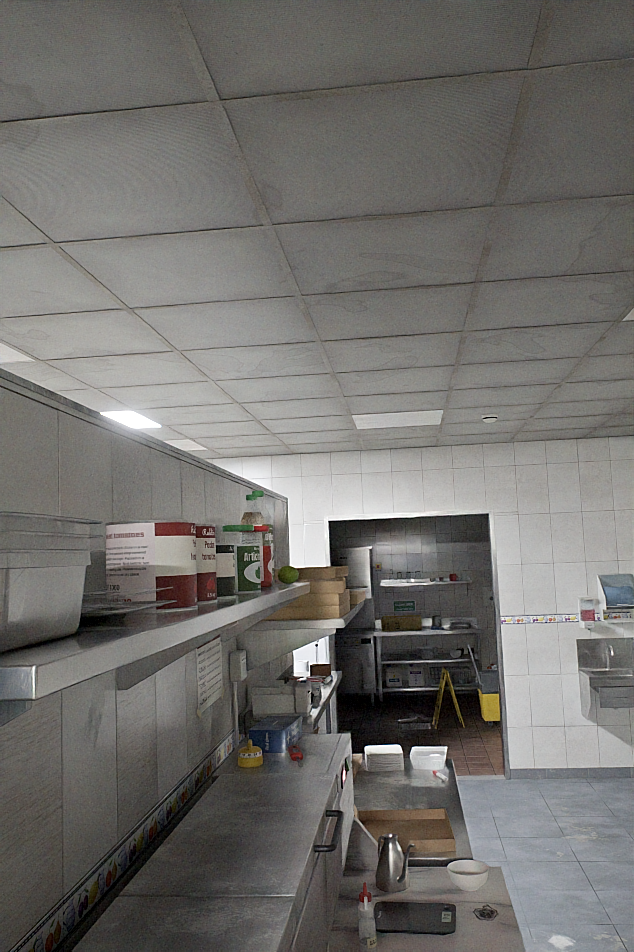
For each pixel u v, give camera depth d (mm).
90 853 1465
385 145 1766
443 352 3627
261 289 2675
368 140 1742
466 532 10752
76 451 1494
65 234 2169
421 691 10625
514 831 5345
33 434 1325
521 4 1326
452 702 9979
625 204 2124
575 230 2285
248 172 1857
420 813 2966
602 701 6131
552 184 1990
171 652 1627
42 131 1651
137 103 1565
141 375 3828
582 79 1546
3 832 1165
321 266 2487
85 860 1441
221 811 1811
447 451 6841
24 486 1284
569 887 4434
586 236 2333
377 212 2110
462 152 1811
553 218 2195
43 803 1293
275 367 3779
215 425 5336
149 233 2185
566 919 4055
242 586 1955
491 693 8467
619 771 6462
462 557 10726
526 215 2168
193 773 2156
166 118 1622
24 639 821
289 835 1637
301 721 2551
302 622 2726
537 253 2452
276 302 2819
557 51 1457
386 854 2370
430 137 1740
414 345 3483
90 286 2581
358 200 2034
